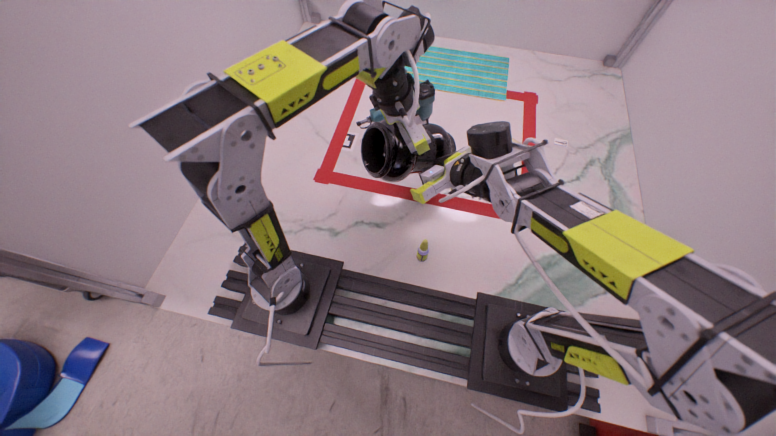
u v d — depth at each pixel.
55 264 0.494
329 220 0.783
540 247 0.753
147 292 0.672
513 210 0.384
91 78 0.517
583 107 0.968
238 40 0.839
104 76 0.536
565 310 0.685
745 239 0.534
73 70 0.491
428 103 0.811
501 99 0.979
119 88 0.564
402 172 0.610
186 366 1.393
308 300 0.632
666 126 0.779
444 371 0.593
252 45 0.900
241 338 1.448
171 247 0.748
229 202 0.315
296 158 0.871
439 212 0.795
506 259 0.738
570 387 0.582
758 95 0.562
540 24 1.010
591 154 0.883
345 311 0.643
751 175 0.546
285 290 0.548
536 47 1.079
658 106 0.824
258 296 0.569
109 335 1.451
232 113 0.275
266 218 0.381
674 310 0.223
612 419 0.592
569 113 0.956
